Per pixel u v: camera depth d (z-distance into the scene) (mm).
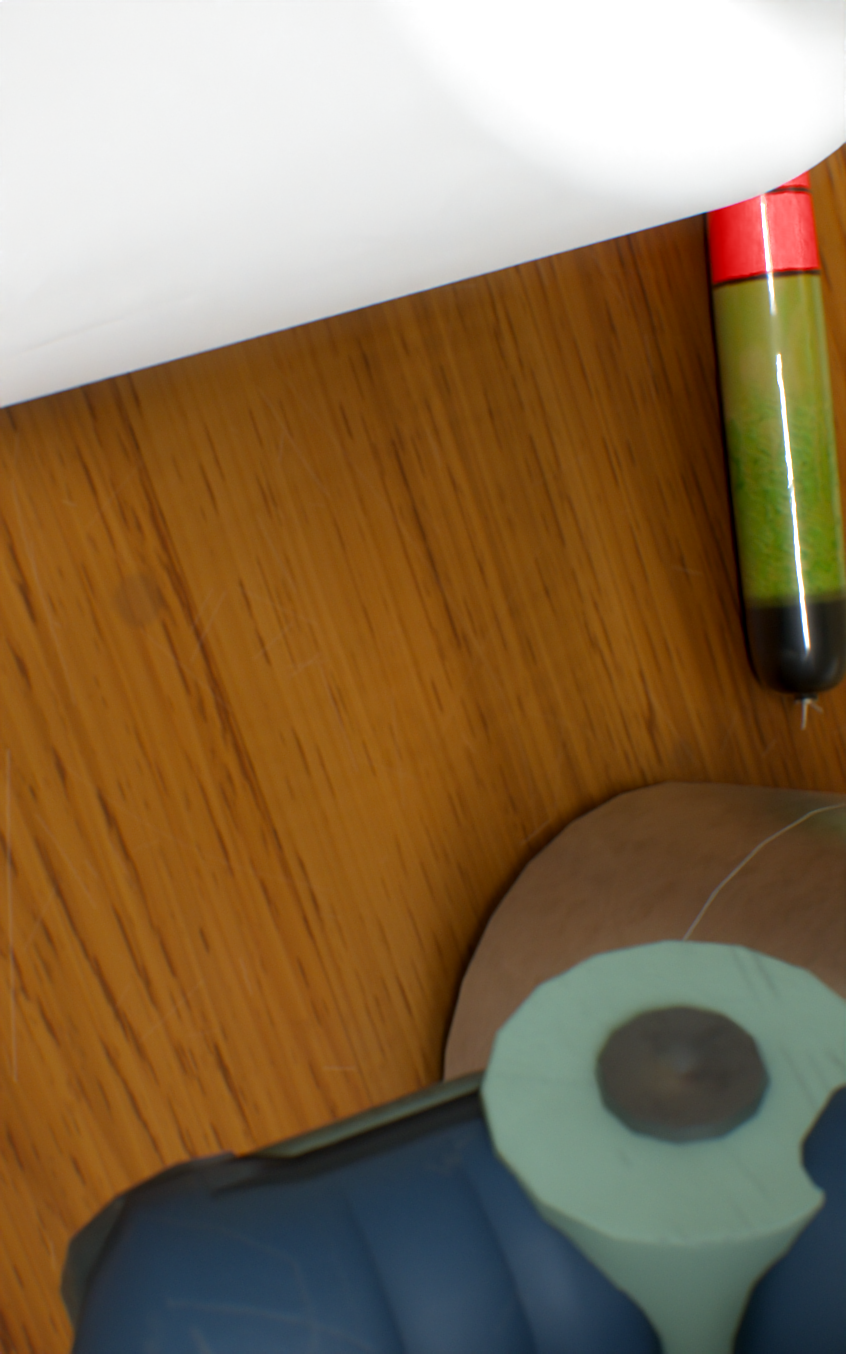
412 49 155
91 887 342
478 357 390
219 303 219
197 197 193
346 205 182
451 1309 53
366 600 375
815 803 364
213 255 204
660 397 417
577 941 359
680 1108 55
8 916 333
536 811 398
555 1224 54
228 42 170
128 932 346
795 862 338
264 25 165
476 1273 53
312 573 368
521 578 396
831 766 447
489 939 379
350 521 372
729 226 410
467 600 388
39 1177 336
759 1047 57
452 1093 59
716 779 427
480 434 390
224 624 357
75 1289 58
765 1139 54
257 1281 53
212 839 355
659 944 61
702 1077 56
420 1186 55
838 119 169
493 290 392
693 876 351
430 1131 57
